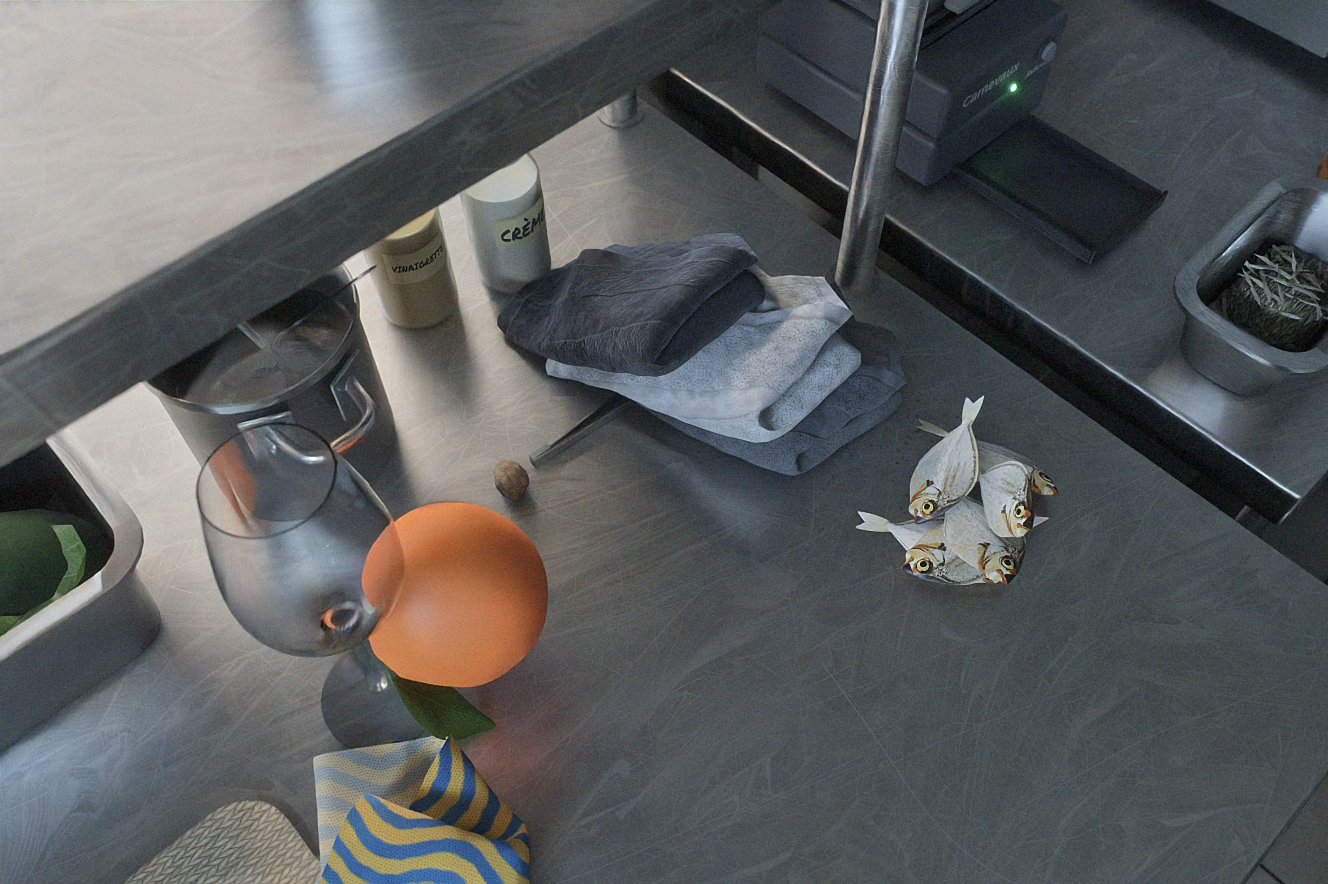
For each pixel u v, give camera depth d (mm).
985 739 642
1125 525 720
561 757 637
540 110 465
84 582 589
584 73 470
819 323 712
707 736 644
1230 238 771
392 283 774
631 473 744
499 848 582
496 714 652
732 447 734
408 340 809
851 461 748
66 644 612
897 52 661
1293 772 630
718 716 650
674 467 747
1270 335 770
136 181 412
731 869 603
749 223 873
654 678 664
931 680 662
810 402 712
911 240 870
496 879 577
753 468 746
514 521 724
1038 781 628
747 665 668
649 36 484
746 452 730
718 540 715
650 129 935
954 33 846
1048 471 743
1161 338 806
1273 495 746
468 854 578
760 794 625
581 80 471
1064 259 849
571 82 467
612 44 471
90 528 662
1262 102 948
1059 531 718
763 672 665
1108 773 630
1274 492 744
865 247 791
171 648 676
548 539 717
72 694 648
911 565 688
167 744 643
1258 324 772
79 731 648
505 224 774
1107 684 660
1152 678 662
